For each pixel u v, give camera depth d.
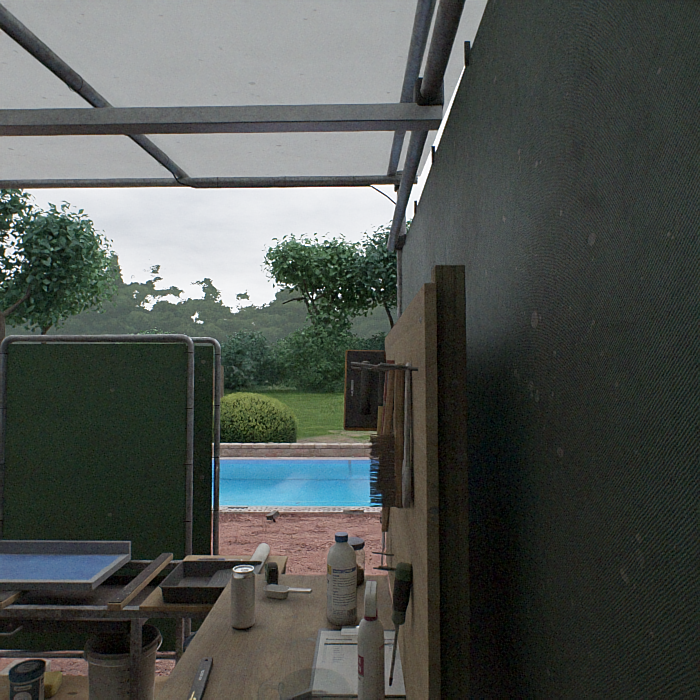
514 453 0.787
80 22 1.500
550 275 0.644
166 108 1.328
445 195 1.405
